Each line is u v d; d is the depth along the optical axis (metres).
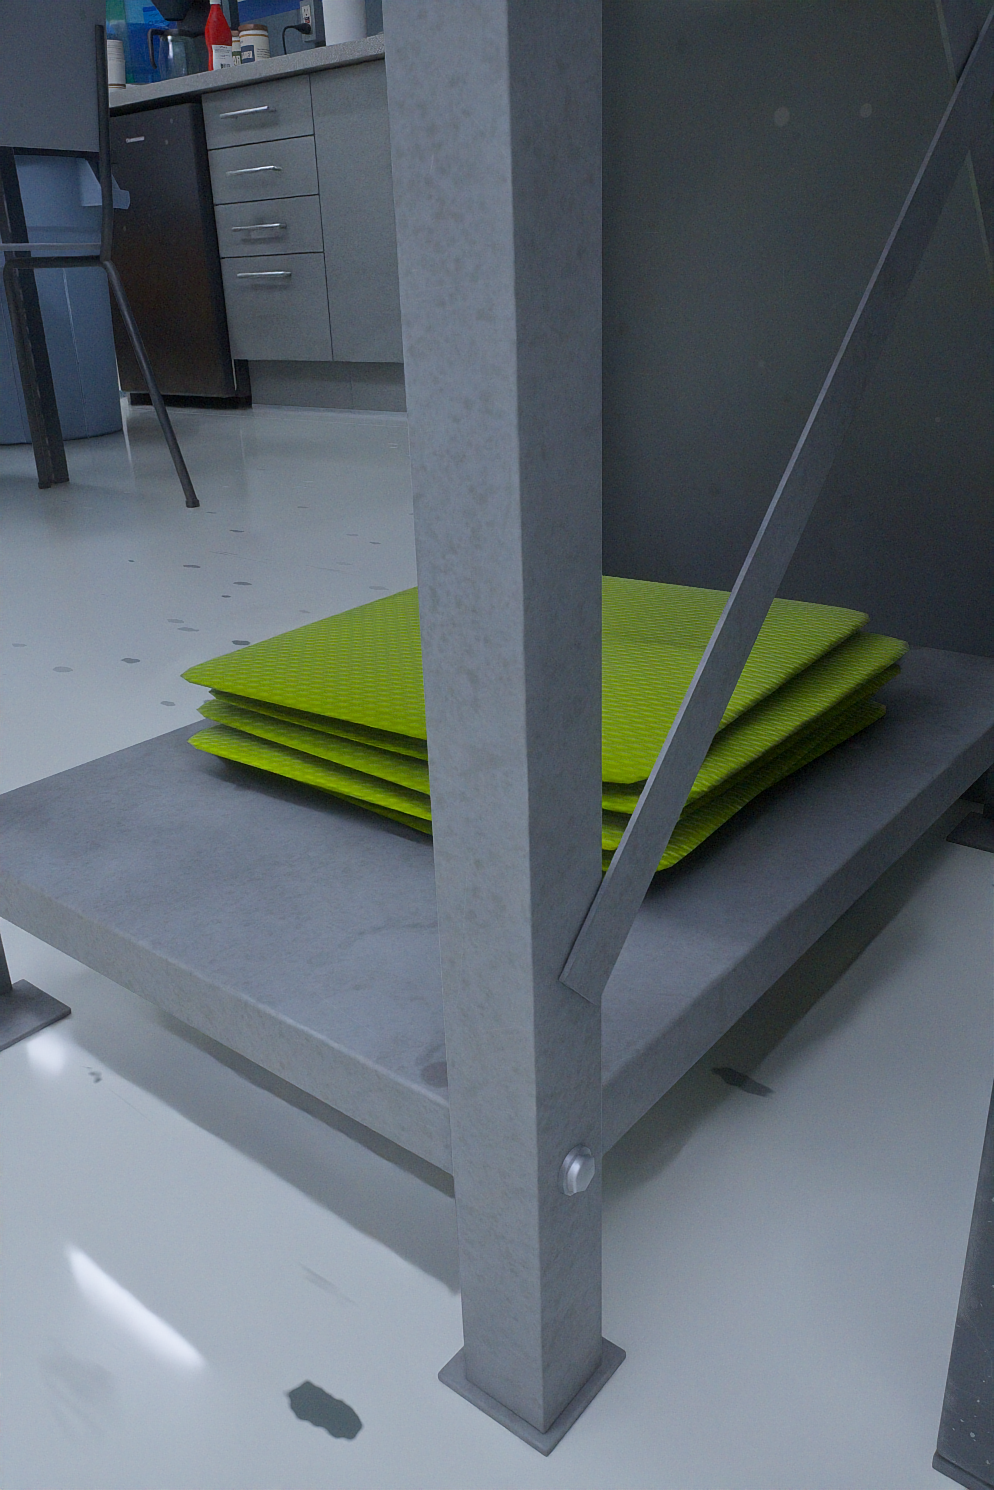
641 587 0.738
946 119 0.412
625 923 0.353
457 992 0.345
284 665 0.616
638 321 0.885
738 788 0.540
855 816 0.555
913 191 0.404
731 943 0.455
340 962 0.453
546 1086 0.342
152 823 0.577
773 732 0.544
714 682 0.365
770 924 0.467
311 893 0.505
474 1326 0.397
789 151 0.775
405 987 0.436
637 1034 0.404
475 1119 0.360
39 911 0.524
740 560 0.894
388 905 0.493
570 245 0.267
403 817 0.556
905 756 0.619
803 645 0.621
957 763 0.619
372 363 3.292
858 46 0.728
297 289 3.297
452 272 0.264
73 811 0.594
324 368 3.417
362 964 0.451
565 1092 0.351
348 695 0.571
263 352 3.466
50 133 1.776
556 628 0.295
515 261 0.254
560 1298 0.378
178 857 0.541
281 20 3.764
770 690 0.565
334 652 0.631
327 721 0.581
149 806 0.596
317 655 0.628
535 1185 0.351
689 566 0.924
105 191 1.875
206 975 0.449
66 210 2.870
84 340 3.006
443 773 0.319
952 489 0.777
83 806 0.599
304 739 0.586
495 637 0.291
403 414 3.276
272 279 3.347
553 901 0.323
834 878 0.508
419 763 0.548
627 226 0.866
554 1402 0.392
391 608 0.714
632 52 0.821
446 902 0.336
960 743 0.633
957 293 0.737
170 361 3.690
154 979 0.474
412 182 0.263
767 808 0.567
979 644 0.798
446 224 0.261
